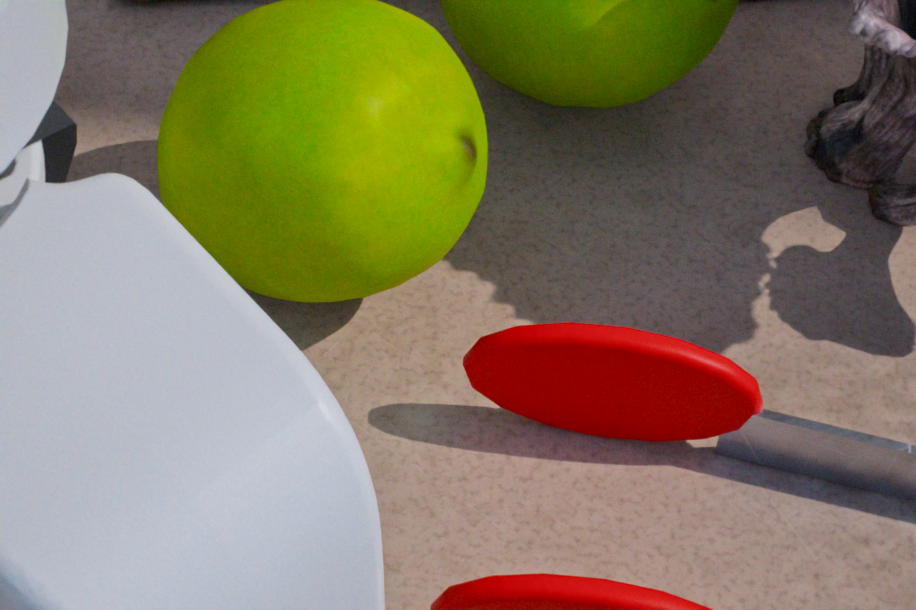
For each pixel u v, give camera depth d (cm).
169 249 36.0
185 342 35.2
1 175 38.4
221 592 34.1
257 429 34.6
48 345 35.0
